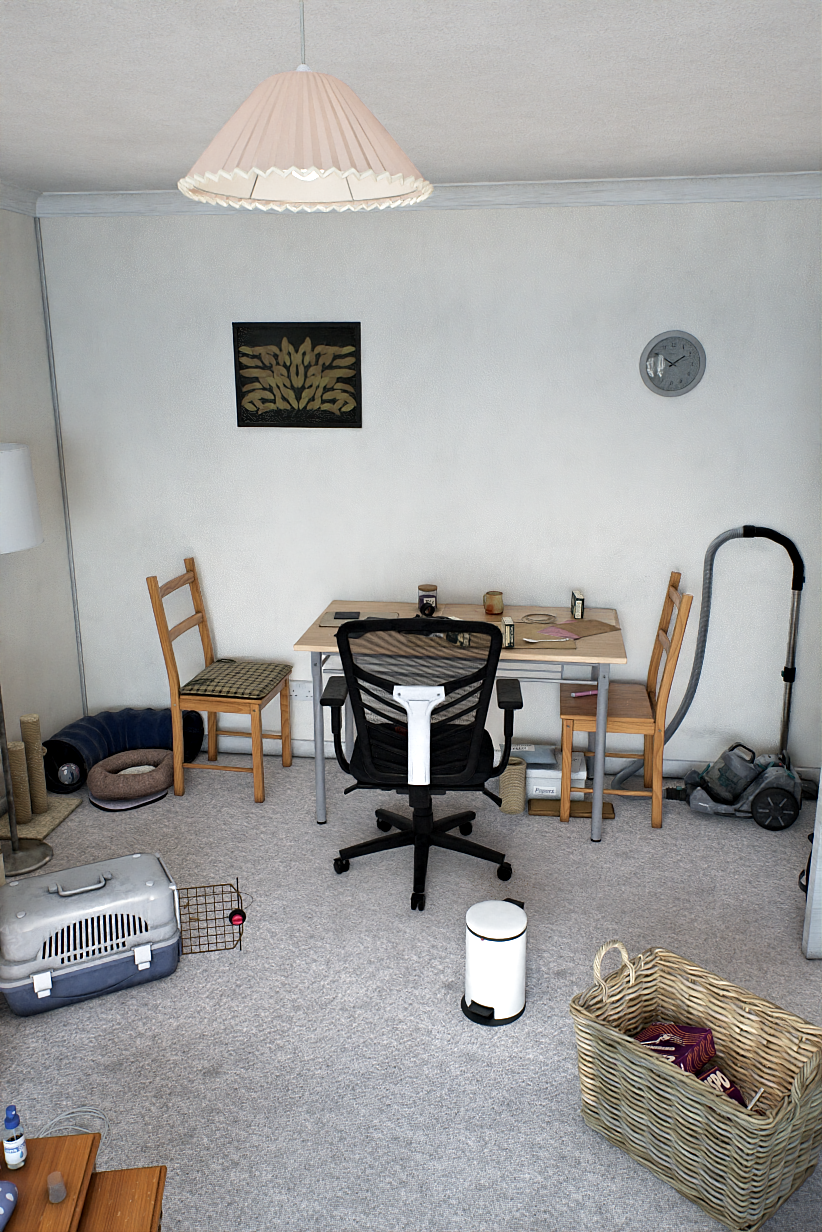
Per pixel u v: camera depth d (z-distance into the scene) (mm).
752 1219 2099
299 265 3996
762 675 4159
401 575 4271
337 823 3912
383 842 3525
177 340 4146
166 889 2910
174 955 2947
